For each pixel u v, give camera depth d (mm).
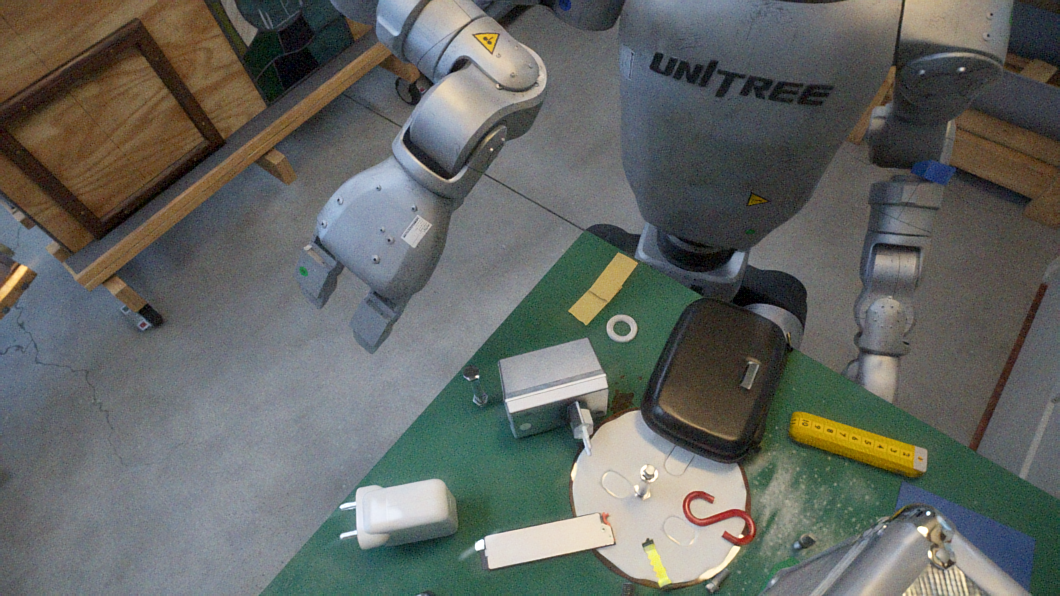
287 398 1534
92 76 1377
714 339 544
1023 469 1087
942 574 278
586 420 503
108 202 1526
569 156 1883
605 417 557
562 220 1757
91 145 1438
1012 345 1460
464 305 1635
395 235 411
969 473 507
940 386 1422
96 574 1347
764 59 459
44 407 1572
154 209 1566
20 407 1577
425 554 508
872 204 647
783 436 535
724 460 503
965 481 504
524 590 488
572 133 1933
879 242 634
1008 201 1675
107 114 1436
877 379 635
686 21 468
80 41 1329
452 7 402
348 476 1419
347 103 2087
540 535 501
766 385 519
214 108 1629
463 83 384
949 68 437
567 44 2160
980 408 1388
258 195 1899
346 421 1490
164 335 1658
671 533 499
